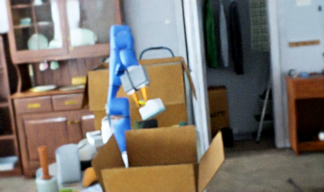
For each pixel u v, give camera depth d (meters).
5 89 5.261
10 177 5.101
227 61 5.354
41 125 4.864
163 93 3.193
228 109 5.955
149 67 3.232
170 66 3.222
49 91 4.900
